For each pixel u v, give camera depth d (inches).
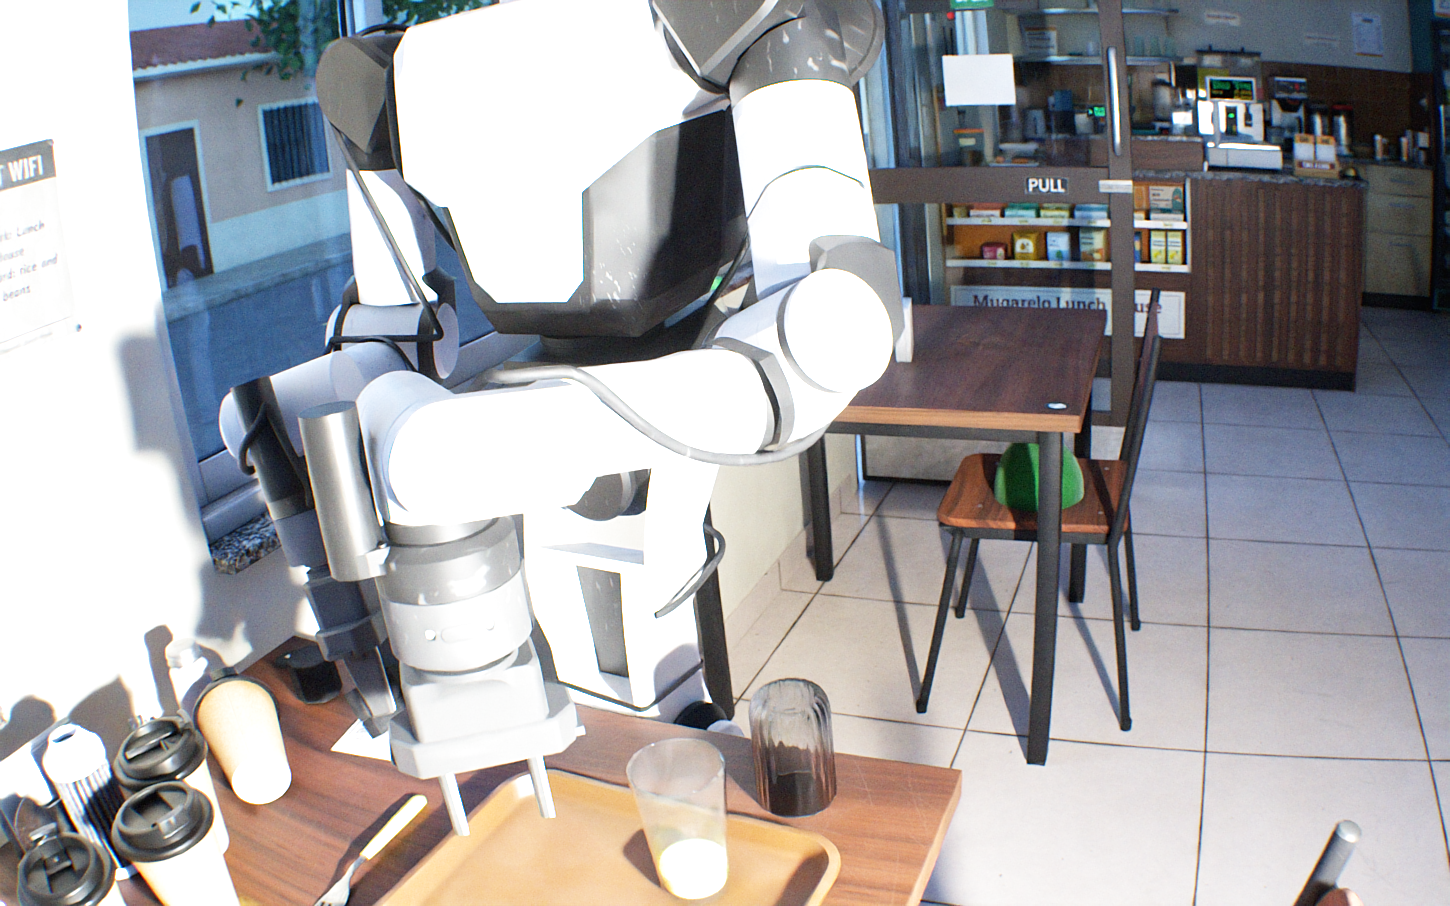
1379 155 191.12
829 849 28.04
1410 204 191.33
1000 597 102.18
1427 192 188.46
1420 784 63.52
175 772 27.24
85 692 34.89
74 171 33.10
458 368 61.44
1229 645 87.63
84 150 33.40
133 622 37.60
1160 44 223.70
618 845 29.91
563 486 21.44
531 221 31.49
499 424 20.36
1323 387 153.19
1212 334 157.68
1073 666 88.47
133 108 38.29
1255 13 210.68
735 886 27.82
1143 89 229.45
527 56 28.38
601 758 34.62
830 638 98.14
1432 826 58.84
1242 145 151.20
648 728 36.22
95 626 35.60
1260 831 63.62
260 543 43.35
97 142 33.97
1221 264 153.39
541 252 31.85
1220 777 70.35
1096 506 78.13
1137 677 85.26
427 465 19.69
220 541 43.79
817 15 27.18
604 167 29.88
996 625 97.05
